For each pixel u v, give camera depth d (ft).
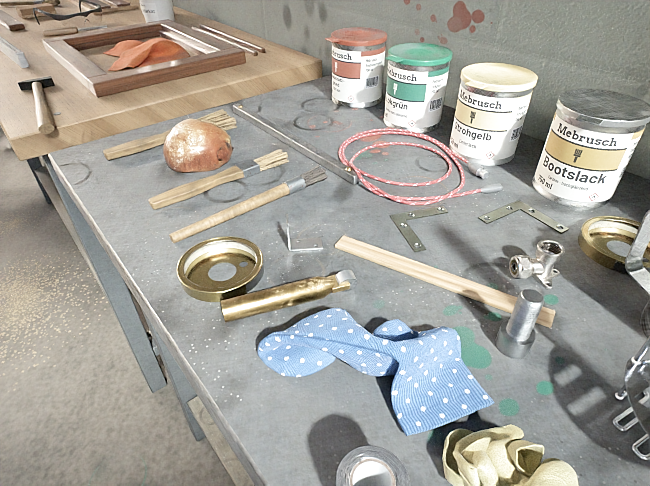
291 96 2.962
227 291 1.458
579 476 1.029
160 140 2.391
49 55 3.800
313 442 1.102
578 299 1.470
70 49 3.580
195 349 1.331
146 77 3.116
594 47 2.086
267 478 1.035
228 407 1.180
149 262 1.648
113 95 3.023
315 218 1.855
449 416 1.117
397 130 2.490
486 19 2.445
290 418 1.153
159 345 3.174
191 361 1.297
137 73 3.078
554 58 2.247
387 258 1.622
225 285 1.539
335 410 1.169
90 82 2.963
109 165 2.242
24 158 2.598
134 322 3.870
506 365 1.271
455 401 1.149
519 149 2.318
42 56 3.780
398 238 1.741
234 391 1.217
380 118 2.657
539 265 1.511
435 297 1.487
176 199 1.948
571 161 1.799
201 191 2.011
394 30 2.979
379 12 3.019
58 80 3.284
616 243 1.698
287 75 3.457
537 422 1.135
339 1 3.274
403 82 2.340
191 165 2.125
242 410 1.172
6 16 4.812
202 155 2.104
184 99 3.031
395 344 1.107
